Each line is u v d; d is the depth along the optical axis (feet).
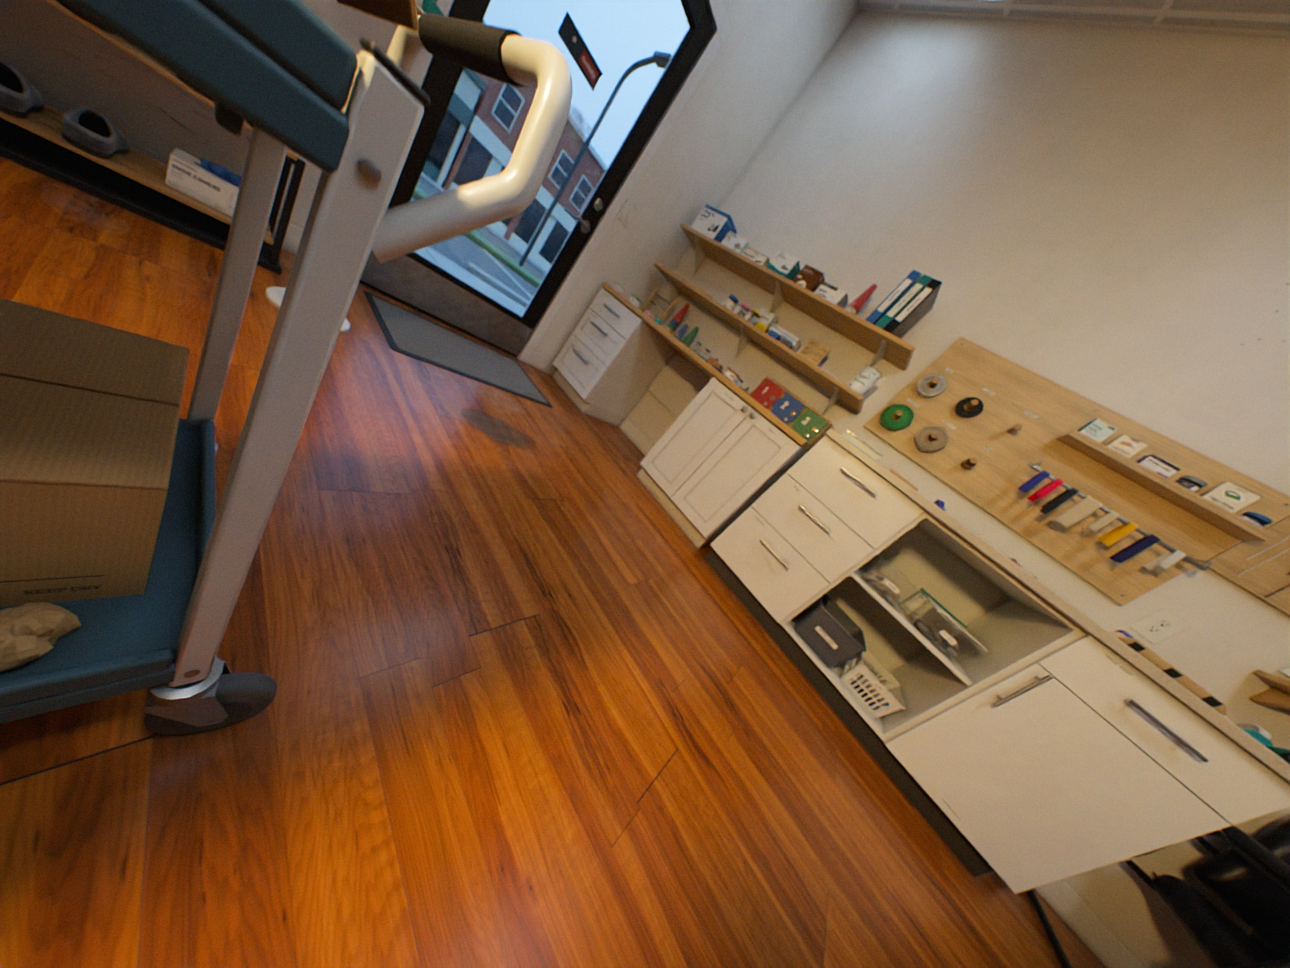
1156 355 4.588
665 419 8.726
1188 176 4.577
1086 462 4.794
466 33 0.868
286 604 1.806
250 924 1.116
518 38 0.751
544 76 0.676
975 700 3.934
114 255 2.814
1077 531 4.782
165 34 0.409
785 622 5.158
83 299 2.358
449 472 3.450
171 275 3.052
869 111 6.778
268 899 1.167
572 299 7.918
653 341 7.905
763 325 6.812
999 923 3.637
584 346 8.116
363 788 1.493
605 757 2.277
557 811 1.881
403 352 4.717
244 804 1.275
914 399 5.918
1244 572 4.007
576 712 2.386
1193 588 4.270
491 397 5.500
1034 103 5.472
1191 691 3.232
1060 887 4.597
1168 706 3.229
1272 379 4.102
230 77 0.451
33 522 0.867
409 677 1.911
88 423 0.967
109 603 1.077
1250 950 3.216
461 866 1.504
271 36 0.447
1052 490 4.674
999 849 3.730
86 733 1.183
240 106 0.470
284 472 0.840
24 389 0.933
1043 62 5.458
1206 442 4.314
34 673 0.908
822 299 6.134
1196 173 4.543
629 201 7.104
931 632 4.466
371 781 1.523
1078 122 5.184
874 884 2.938
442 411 4.236
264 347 3.115
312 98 0.498
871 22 6.906
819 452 5.053
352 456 2.820
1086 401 4.845
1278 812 3.839
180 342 2.593
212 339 1.470
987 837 3.786
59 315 1.138
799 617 5.536
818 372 6.062
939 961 2.764
